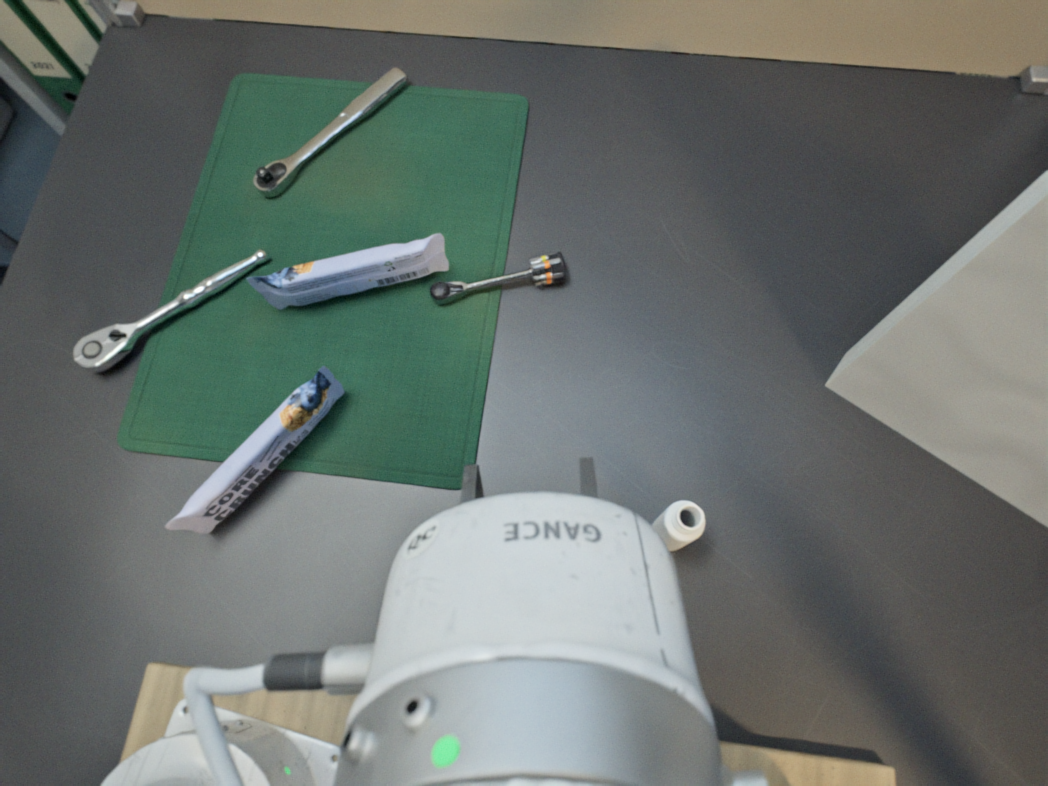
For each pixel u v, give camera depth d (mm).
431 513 556
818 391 578
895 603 523
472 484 198
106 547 555
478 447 572
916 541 537
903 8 619
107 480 573
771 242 625
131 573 548
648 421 575
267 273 627
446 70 699
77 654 530
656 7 650
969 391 467
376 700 128
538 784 105
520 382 589
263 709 499
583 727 113
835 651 513
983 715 496
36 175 1456
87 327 619
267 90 694
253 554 550
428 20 698
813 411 573
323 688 163
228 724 466
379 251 569
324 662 162
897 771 487
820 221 630
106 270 637
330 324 608
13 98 1524
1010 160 644
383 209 645
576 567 153
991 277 378
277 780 429
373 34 717
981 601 521
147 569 548
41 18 967
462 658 124
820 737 495
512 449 571
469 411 579
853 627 518
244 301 618
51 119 1163
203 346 605
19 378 605
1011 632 514
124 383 600
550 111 679
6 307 628
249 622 533
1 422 592
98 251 644
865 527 541
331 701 499
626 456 566
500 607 145
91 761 505
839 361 586
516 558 155
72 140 686
